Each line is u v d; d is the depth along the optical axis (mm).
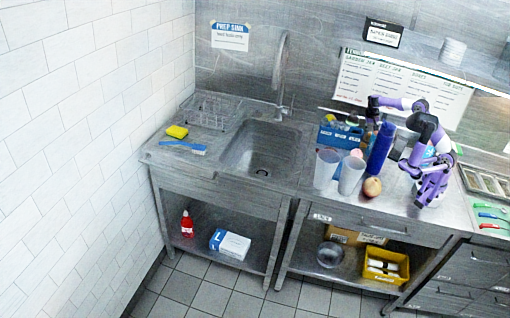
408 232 1100
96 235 1063
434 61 877
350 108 1430
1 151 587
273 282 1723
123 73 1014
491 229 974
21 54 578
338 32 1000
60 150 798
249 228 1815
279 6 1245
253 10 1290
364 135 1418
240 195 1222
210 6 1333
